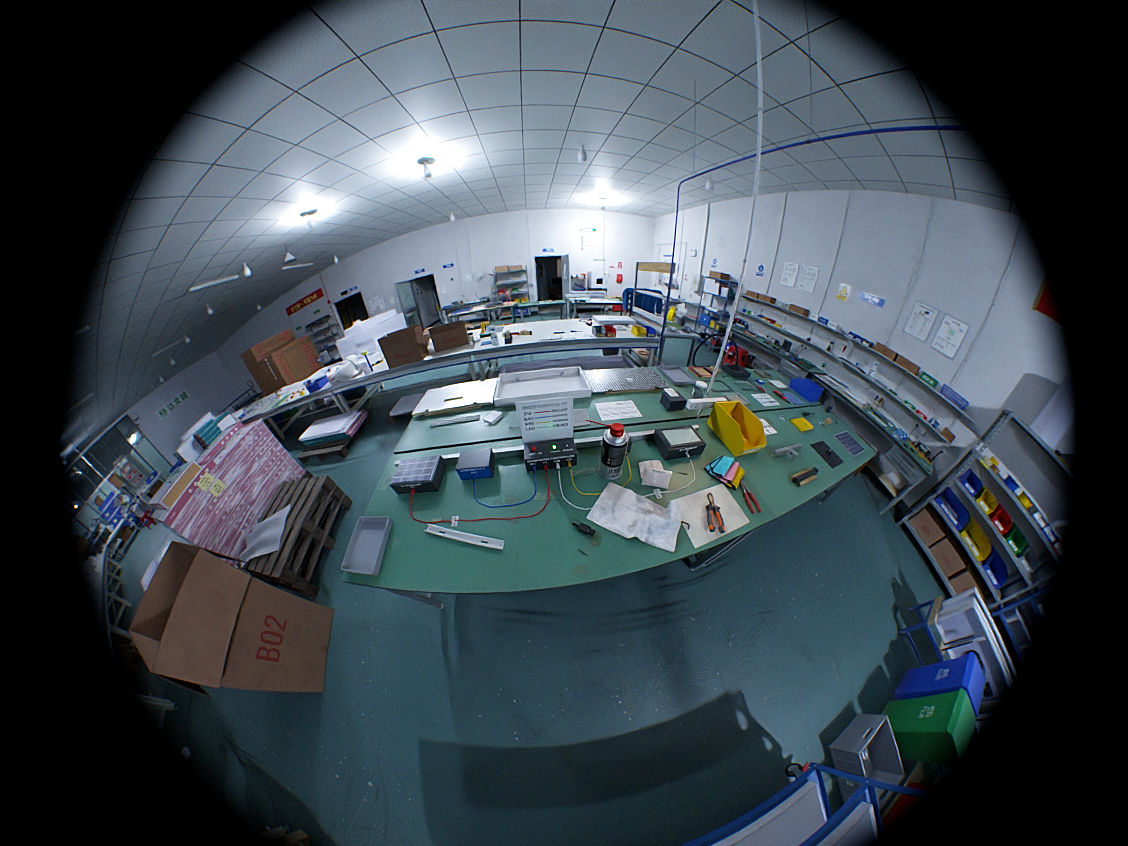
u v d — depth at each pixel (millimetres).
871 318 1186
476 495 837
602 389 1390
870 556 858
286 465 1413
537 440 986
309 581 870
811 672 495
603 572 614
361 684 561
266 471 1134
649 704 653
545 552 669
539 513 780
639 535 676
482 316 7011
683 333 2647
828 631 632
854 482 1489
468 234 4996
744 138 815
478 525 738
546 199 4044
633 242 5876
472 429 1152
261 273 1666
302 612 606
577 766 416
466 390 1414
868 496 1302
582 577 605
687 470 905
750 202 2195
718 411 1038
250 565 586
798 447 931
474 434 1120
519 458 987
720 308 4180
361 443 2255
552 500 821
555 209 4920
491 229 5059
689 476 880
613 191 3452
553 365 3143
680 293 5495
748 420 1016
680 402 1203
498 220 4900
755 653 728
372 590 1049
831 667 449
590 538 704
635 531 684
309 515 1158
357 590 1019
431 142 1101
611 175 2635
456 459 952
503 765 401
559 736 550
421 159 1371
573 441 954
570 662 869
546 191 3496
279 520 929
